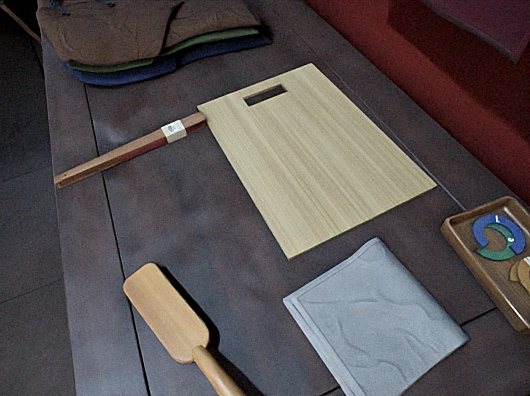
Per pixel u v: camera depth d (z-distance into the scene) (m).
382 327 0.358
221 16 0.625
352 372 0.337
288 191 0.469
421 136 0.510
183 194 0.489
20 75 2.116
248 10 0.643
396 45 0.562
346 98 0.564
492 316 0.360
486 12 0.293
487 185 0.452
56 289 1.282
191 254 0.435
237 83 0.620
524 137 0.415
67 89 0.656
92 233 0.465
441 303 0.373
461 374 0.333
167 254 0.438
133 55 0.601
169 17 0.629
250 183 0.483
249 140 0.530
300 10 0.743
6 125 1.854
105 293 0.415
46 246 1.394
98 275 0.429
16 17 1.513
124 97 0.627
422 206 0.443
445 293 0.379
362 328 0.360
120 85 0.649
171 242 0.447
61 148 0.565
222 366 0.357
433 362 0.337
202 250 0.436
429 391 0.328
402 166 0.476
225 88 0.615
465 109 0.481
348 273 0.395
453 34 0.456
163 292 0.390
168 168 0.520
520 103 0.405
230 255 0.429
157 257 0.436
